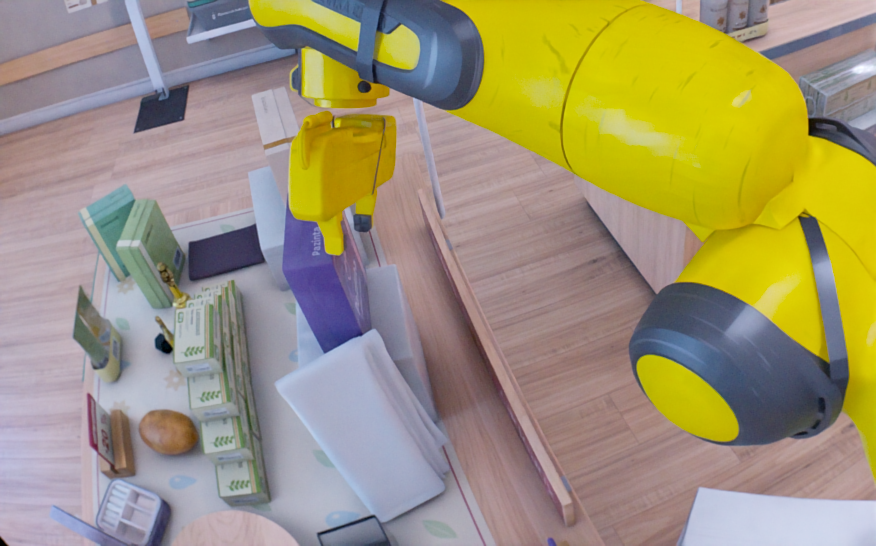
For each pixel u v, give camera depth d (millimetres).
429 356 858
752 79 308
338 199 560
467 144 2614
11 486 1051
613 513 1239
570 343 1733
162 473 634
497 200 2308
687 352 276
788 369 261
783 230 313
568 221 2187
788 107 306
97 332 785
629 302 1849
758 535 610
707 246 338
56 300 1801
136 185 2438
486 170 2462
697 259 332
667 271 1665
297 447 709
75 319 730
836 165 339
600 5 371
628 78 328
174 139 2744
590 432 1462
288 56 3390
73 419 1359
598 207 2065
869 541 556
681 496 1259
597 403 1542
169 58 3128
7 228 2126
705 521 645
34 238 2090
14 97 2786
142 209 938
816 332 273
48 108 2909
